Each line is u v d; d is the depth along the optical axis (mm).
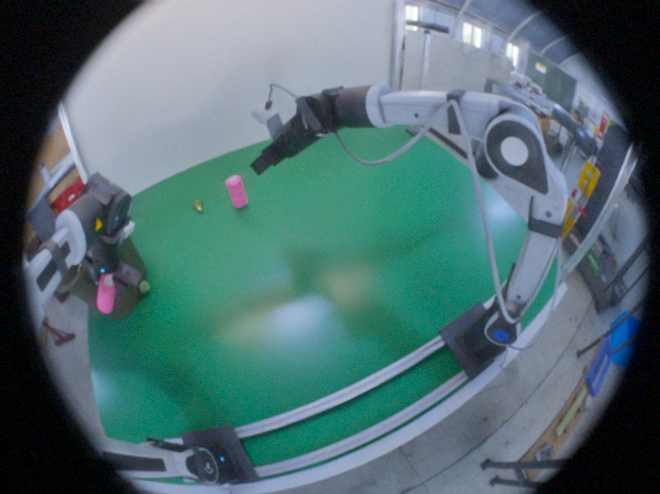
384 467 812
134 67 438
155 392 383
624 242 1597
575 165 2648
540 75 3528
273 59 719
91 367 367
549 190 166
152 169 788
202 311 516
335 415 392
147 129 662
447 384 399
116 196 208
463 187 775
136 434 295
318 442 359
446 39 1624
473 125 199
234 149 931
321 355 465
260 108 389
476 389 404
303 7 578
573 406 534
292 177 799
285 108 901
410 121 248
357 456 342
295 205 717
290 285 561
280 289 555
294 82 829
